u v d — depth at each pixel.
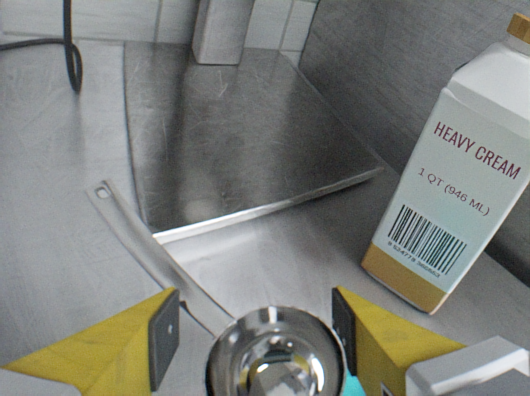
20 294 0.061
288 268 0.182
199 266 0.148
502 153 0.165
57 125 0.159
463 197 0.174
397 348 0.058
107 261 0.113
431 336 0.064
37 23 0.205
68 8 0.156
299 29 0.520
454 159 0.175
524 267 0.284
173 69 0.291
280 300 0.157
